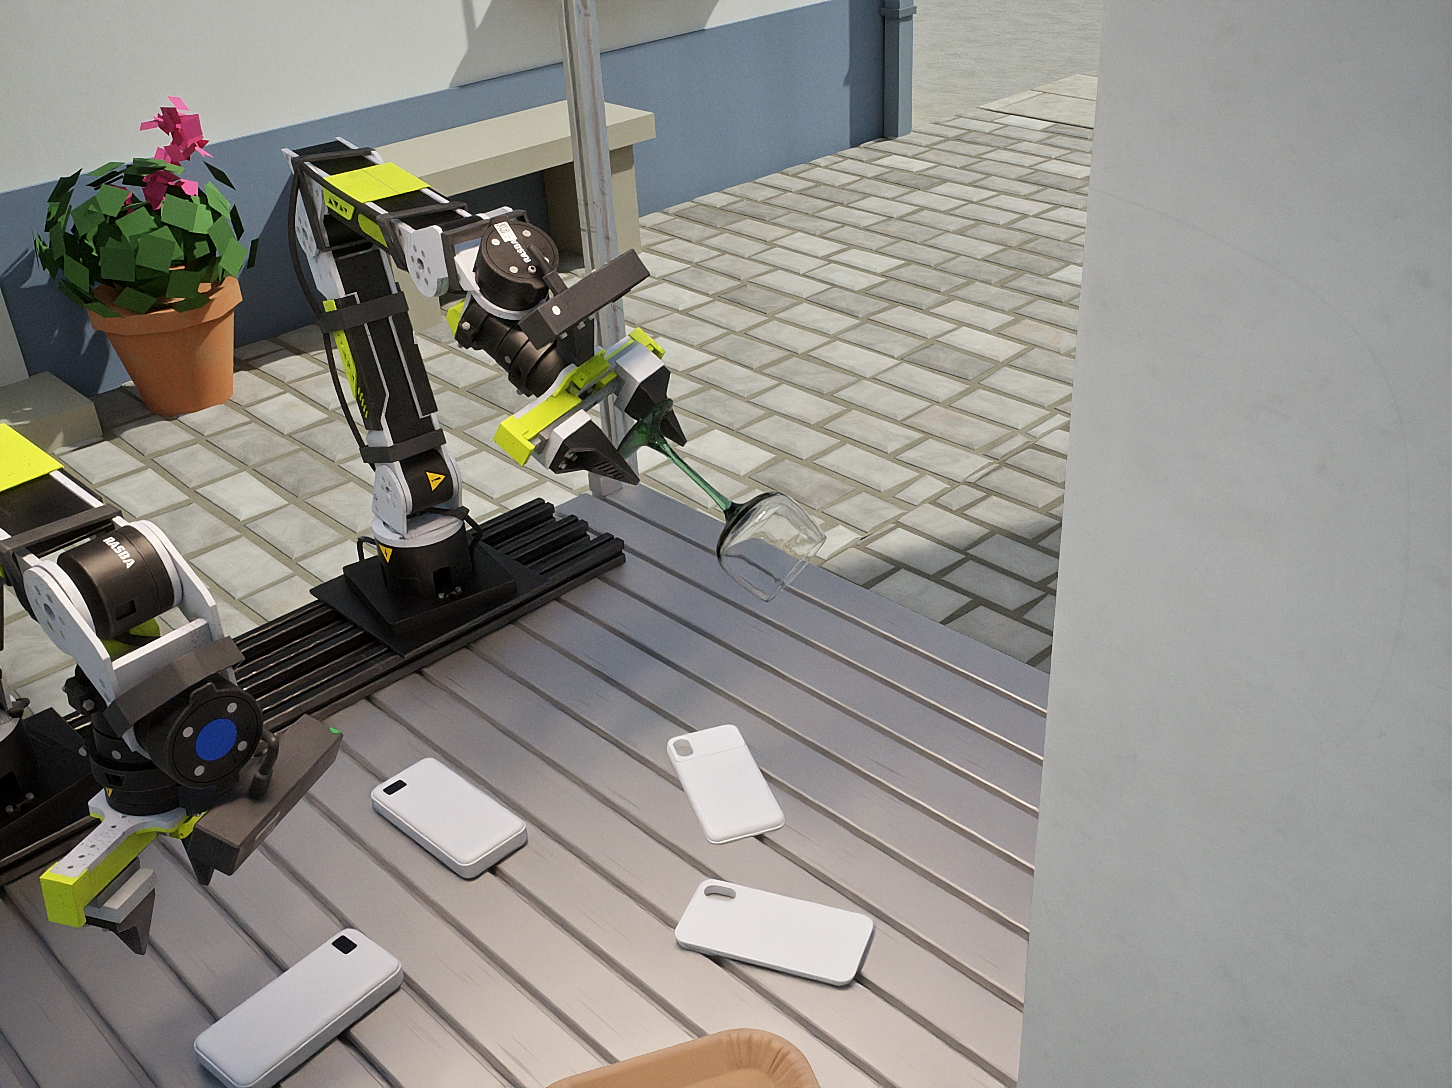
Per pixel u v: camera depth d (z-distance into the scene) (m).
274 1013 1.041
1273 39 0.371
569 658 1.474
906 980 1.070
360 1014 1.058
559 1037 1.040
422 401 1.411
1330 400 0.398
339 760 1.331
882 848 1.205
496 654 1.470
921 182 5.475
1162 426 0.443
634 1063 0.996
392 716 1.401
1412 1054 0.466
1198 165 0.400
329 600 1.508
